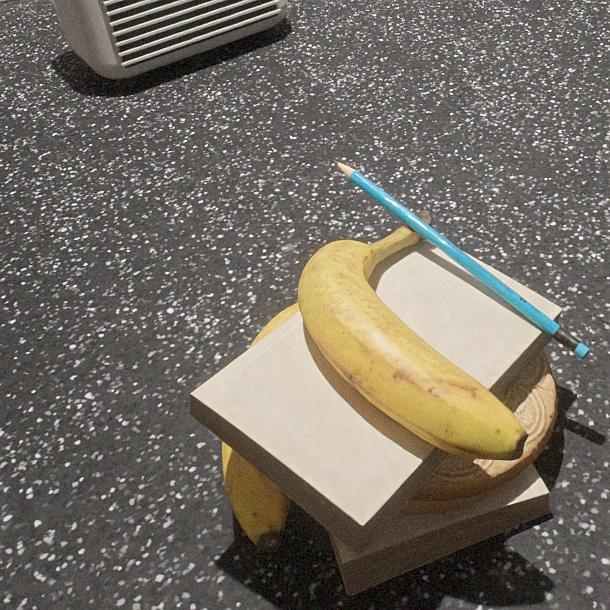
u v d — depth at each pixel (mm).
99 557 488
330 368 472
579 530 472
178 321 642
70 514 514
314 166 799
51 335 643
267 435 433
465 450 424
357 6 1103
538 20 1016
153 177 811
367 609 448
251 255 698
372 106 882
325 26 1061
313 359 476
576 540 468
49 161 854
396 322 461
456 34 1006
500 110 851
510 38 983
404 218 555
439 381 433
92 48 932
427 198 739
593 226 686
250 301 652
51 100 965
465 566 461
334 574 465
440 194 742
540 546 467
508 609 441
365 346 446
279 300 650
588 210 704
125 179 813
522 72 912
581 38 965
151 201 777
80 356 622
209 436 550
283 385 460
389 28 1038
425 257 554
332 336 456
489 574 457
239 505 462
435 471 457
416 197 742
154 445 549
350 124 856
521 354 499
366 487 417
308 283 485
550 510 483
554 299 621
